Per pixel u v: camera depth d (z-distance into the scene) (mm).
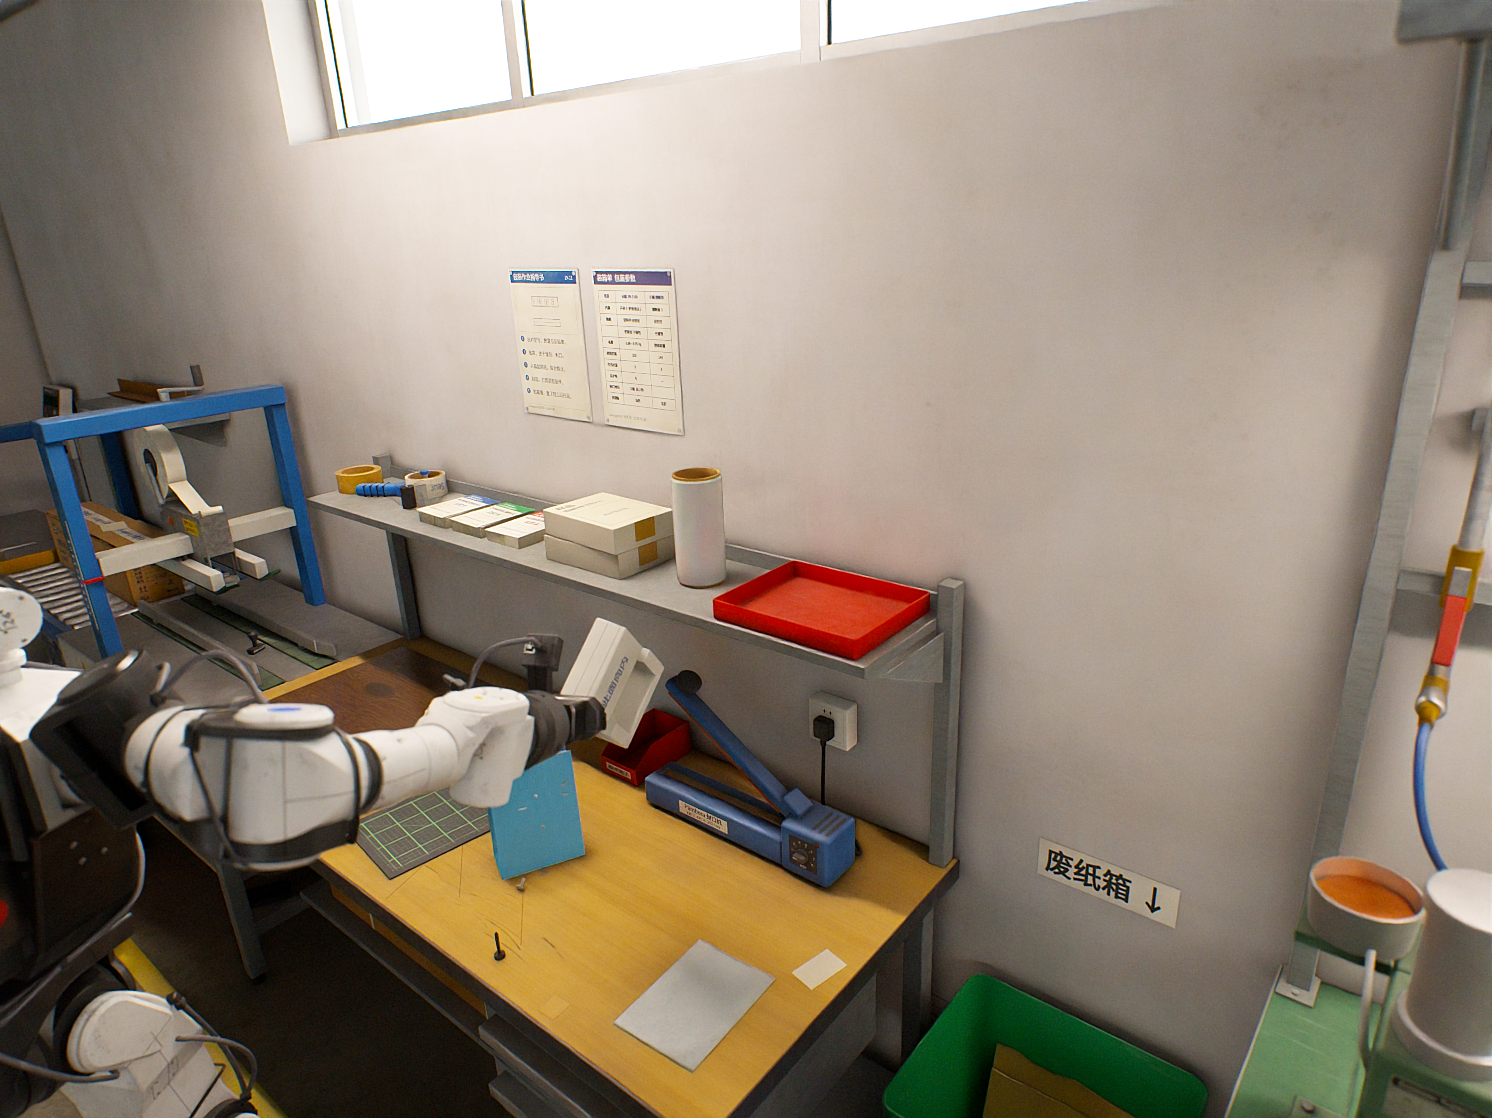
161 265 3082
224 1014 2362
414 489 2230
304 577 2901
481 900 1611
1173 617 1304
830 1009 1375
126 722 935
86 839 1032
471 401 2206
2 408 4068
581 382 1936
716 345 1683
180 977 2486
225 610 2914
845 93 1387
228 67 2460
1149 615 1325
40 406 4172
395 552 2558
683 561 1652
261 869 787
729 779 1931
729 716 1951
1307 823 1270
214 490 3350
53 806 973
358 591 2862
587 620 2167
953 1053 1660
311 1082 2163
